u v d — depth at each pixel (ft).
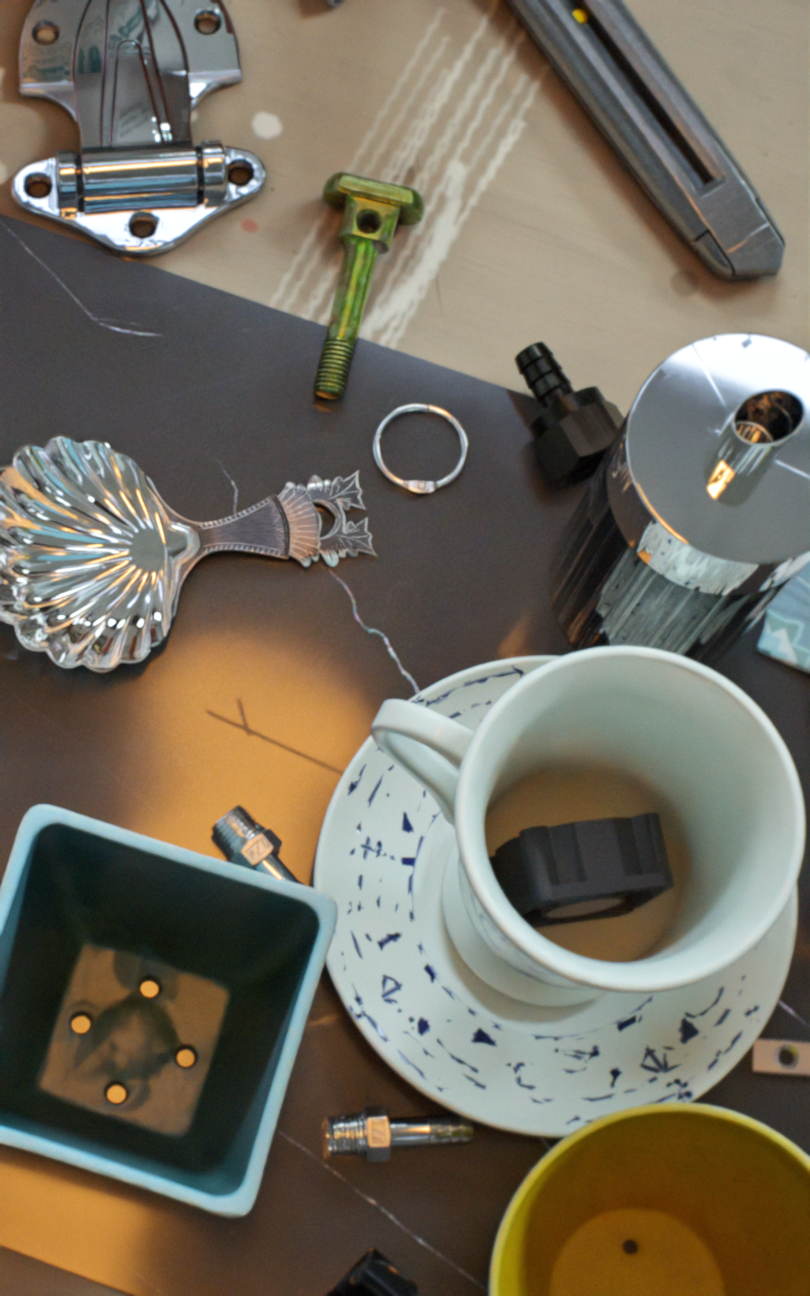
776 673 2.733
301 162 2.871
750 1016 2.584
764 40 2.910
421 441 2.792
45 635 2.697
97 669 2.673
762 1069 2.626
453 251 2.847
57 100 2.871
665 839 2.515
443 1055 2.589
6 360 2.811
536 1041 2.609
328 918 2.378
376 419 2.797
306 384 2.806
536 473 2.784
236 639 2.738
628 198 2.863
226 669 2.731
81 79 2.873
